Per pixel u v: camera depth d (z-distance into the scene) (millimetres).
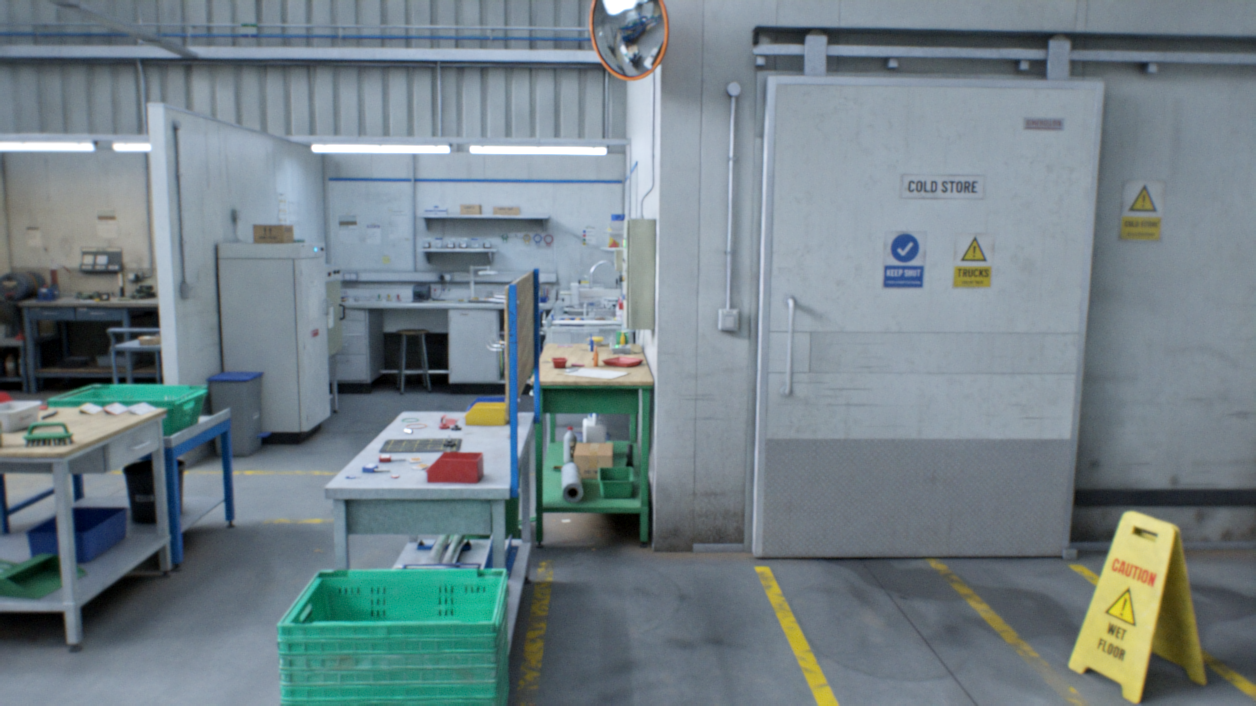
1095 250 4435
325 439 6950
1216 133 4374
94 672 3288
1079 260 4334
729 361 4459
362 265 9285
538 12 9059
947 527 4494
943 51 4213
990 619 3812
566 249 9321
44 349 9314
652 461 4731
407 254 9283
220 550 4550
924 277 4323
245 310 6621
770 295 4315
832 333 4348
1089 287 4459
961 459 4448
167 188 5827
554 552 4571
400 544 4665
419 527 2991
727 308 4400
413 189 9176
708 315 4425
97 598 3944
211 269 6503
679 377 4463
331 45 9049
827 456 4427
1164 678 3308
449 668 2476
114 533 4032
